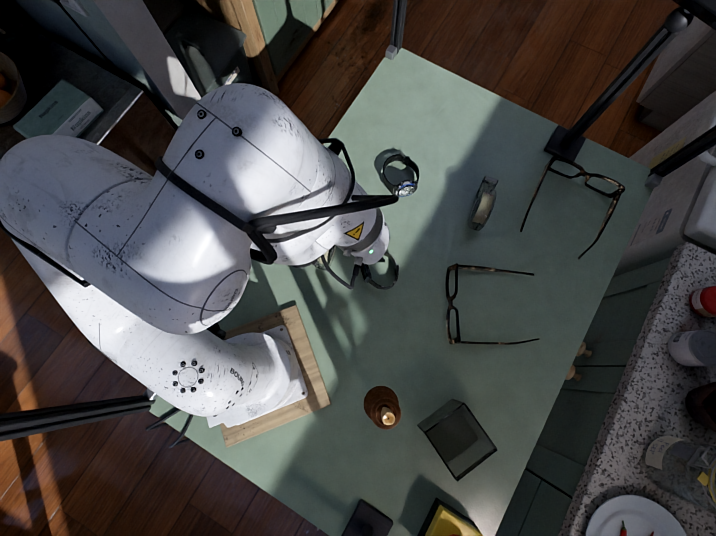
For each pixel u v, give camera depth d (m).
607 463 0.667
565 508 0.706
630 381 0.701
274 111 0.217
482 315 0.678
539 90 1.853
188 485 1.437
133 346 0.377
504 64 1.889
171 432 1.481
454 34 1.932
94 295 0.335
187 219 0.208
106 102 1.094
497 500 0.608
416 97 0.786
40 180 0.223
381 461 0.621
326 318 0.676
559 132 0.753
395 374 0.653
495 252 0.706
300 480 0.614
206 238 0.212
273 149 0.214
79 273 0.232
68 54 1.131
